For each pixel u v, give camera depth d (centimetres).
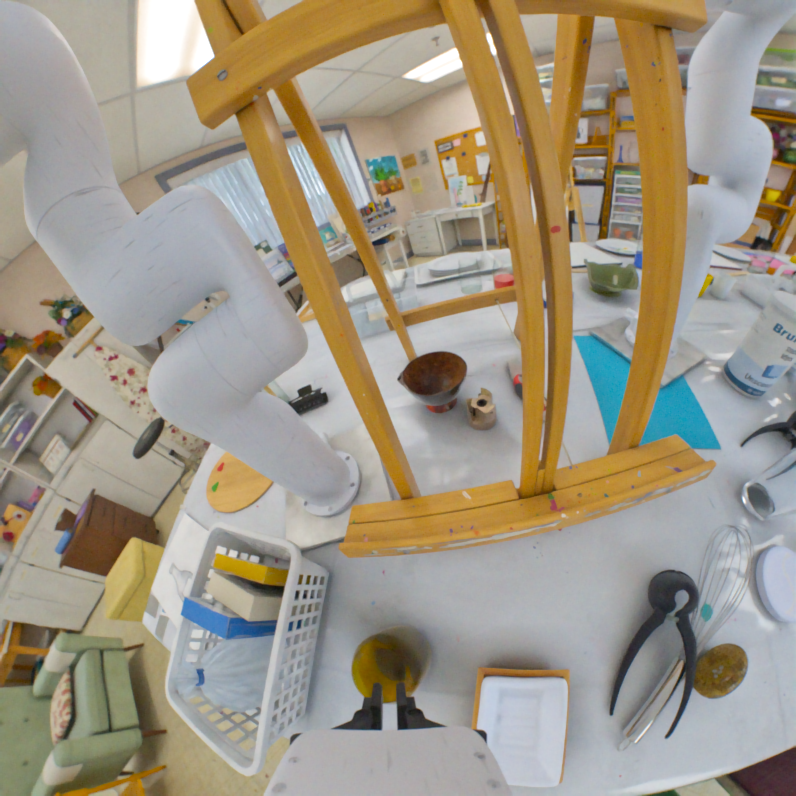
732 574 12.9
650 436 27.6
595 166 140.0
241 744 50.0
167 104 45.8
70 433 108.6
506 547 27.2
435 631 23.4
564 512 19.1
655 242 11.3
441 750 5.6
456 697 17.9
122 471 133.9
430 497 27.0
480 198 233.5
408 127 206.7
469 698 17.5
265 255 197.3
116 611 73.0
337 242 250.1
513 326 53.0
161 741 46.0
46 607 72.7
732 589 11.4
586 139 119.6
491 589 24.7
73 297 79.3
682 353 31.7
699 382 28.2
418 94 152.5
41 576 73.7
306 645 22.7
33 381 71.6
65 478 94.6
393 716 17.7
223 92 5.4
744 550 13.4
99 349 97.1
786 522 11.2
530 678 14.7
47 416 88.7
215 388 17.2
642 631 14.4
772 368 16.3
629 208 155.6
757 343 17.7
